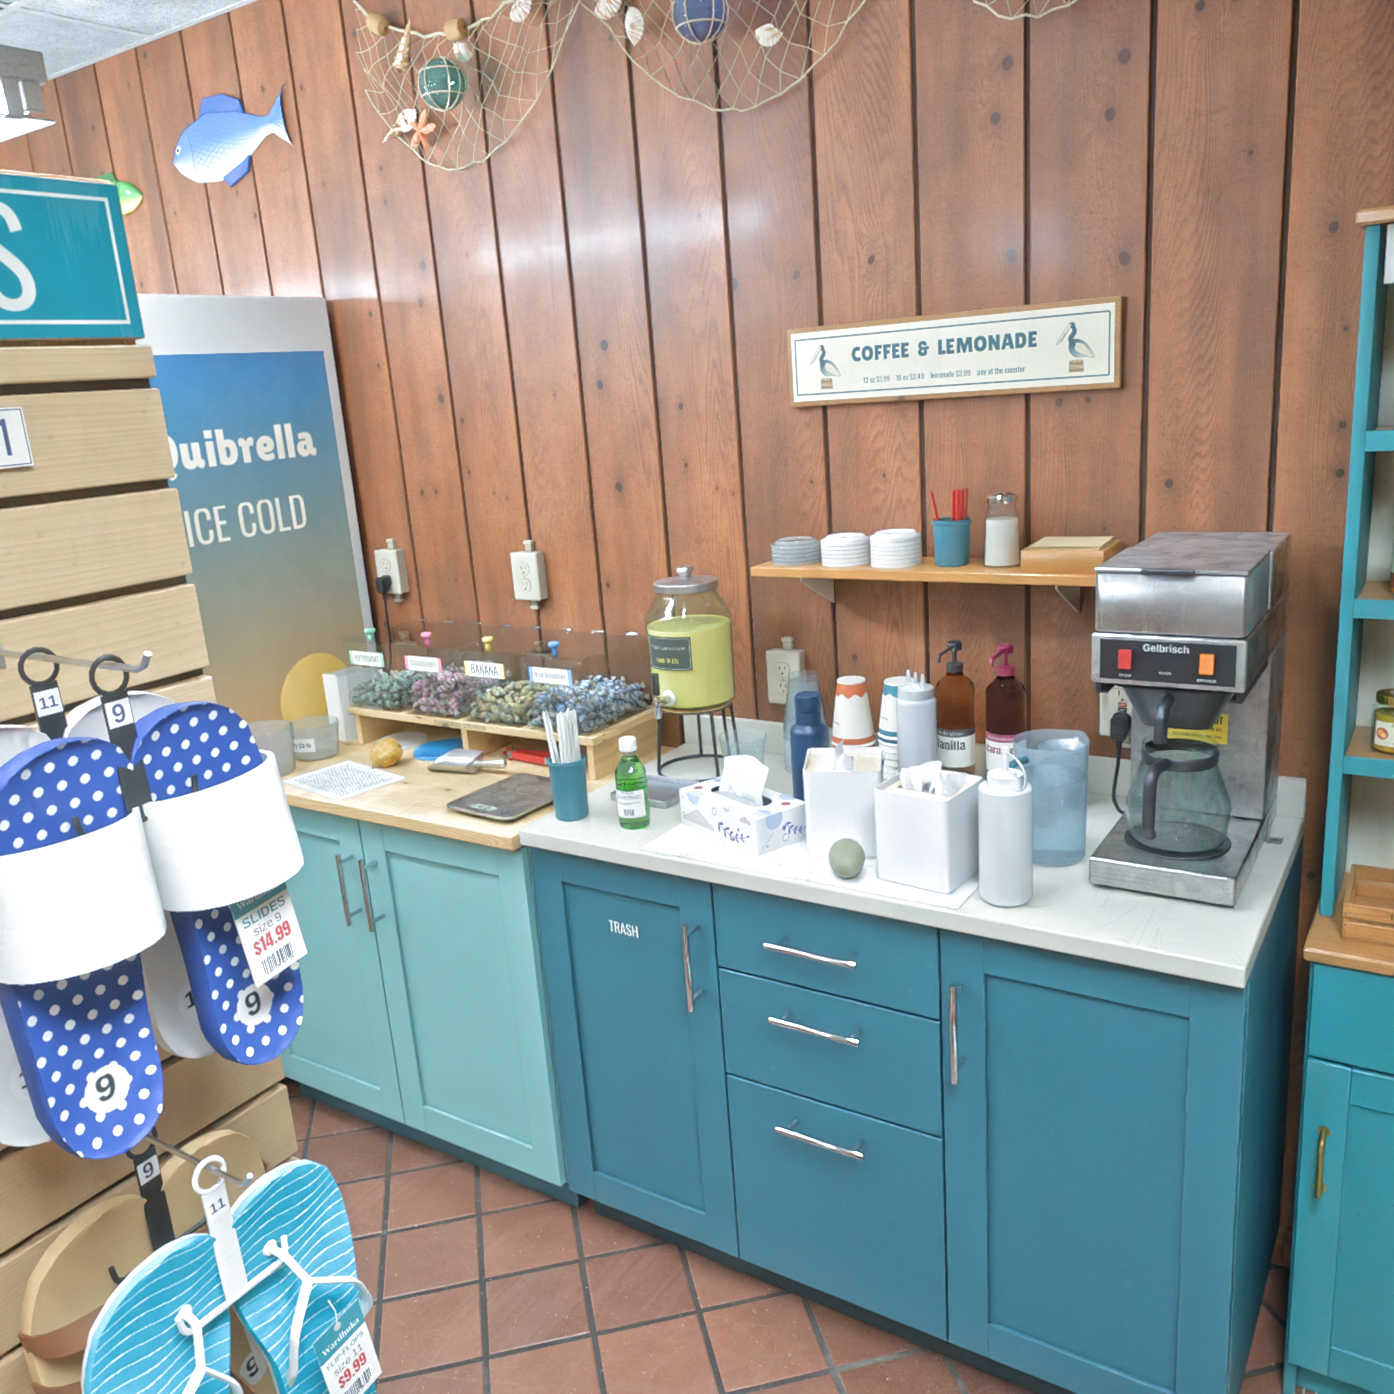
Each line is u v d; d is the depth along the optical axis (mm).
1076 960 1719
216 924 805
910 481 2282
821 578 2380
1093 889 1823
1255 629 1674
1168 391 1989
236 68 3003
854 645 2440
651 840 2155
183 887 762
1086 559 1986
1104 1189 1797
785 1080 2083
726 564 2562
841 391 2293
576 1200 2572
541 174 2571
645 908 2175
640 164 2432
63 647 858
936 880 1840
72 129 3423
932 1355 2123
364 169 2848
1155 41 1876
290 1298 894
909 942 1869
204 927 795
